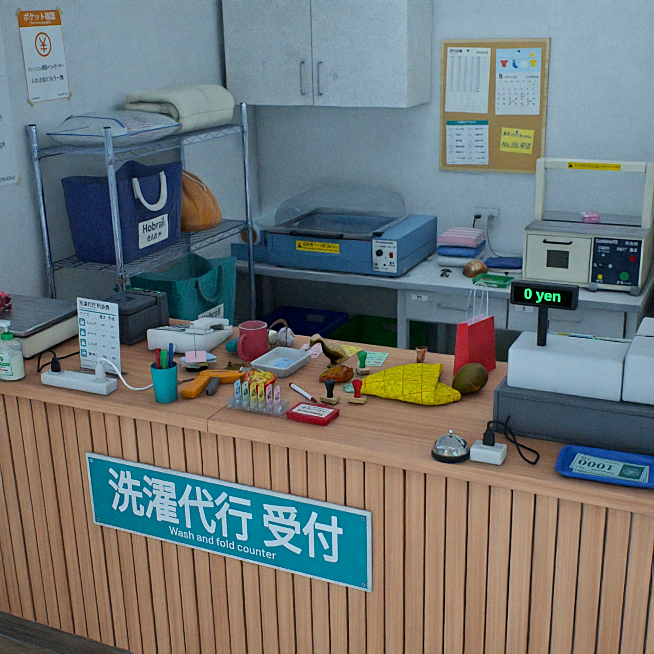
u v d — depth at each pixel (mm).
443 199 4274
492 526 2082
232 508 2379
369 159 4371
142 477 2481
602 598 2020
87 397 2444
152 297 2880
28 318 2774
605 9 3746
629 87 3794
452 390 2367
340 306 4671
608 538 1973
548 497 2004
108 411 2424
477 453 2034
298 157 4525
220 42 4195
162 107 3483
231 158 4394
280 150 4555
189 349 2722
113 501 2554
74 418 2540
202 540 2456
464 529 2114
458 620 2195
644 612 1986
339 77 3968
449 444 2032
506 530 2070
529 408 2124
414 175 4299
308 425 2243
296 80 4056
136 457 2481
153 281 3660
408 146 4270
